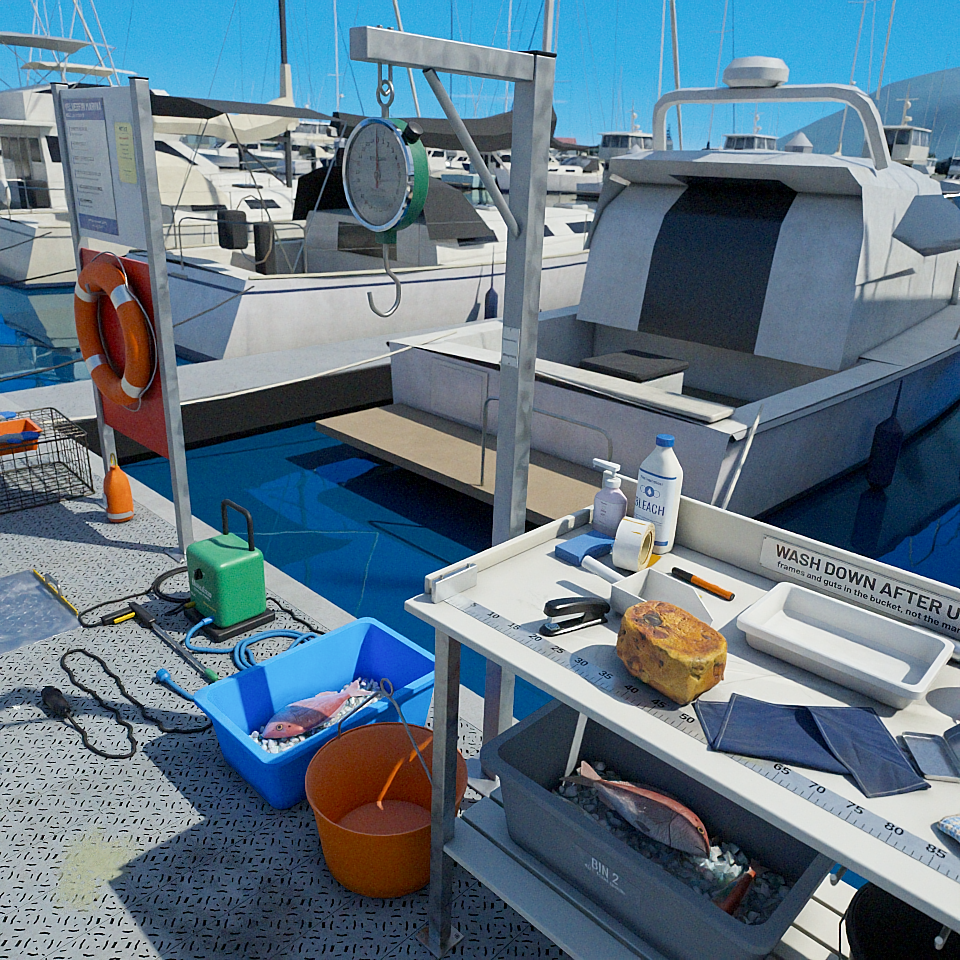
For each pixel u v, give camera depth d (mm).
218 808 2203
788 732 1209
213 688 2331
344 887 1983
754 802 1080
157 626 2975
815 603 1499
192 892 1953
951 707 1287
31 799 2207
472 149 1626
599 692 1288
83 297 3458
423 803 2214
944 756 1176
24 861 2017
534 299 1858
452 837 1750
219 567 2862
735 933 1308
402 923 1896
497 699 2231
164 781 2289
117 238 3284
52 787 2251
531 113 1695
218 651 2866
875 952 1403
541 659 1366
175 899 1933
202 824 2153
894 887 966
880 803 1085
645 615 1316
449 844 1735
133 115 2925
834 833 1032
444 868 1762
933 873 979
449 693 1596
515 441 1955
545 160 1755
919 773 1142
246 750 2116
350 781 2177
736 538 1691
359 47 1388
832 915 1606
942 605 1434
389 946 1840
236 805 2216
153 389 3385
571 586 1604
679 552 1763
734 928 1315
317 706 2479
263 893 1958
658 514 1715
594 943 1529
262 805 2220
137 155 2975
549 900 1613
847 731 1218
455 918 1914
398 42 1417
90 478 4101
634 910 1517
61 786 2256
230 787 2277
